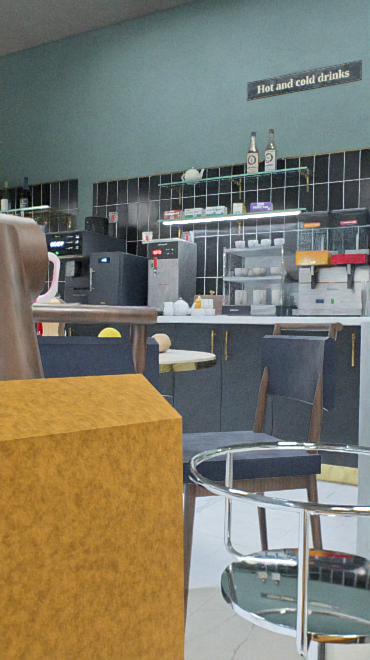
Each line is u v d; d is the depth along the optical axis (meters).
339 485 3.169
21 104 5.212
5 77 5.308
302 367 1.834
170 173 4.458
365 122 3.770
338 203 3.845
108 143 4.751
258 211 3.956
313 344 1.768
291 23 4.013
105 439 0.132
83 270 4.397
